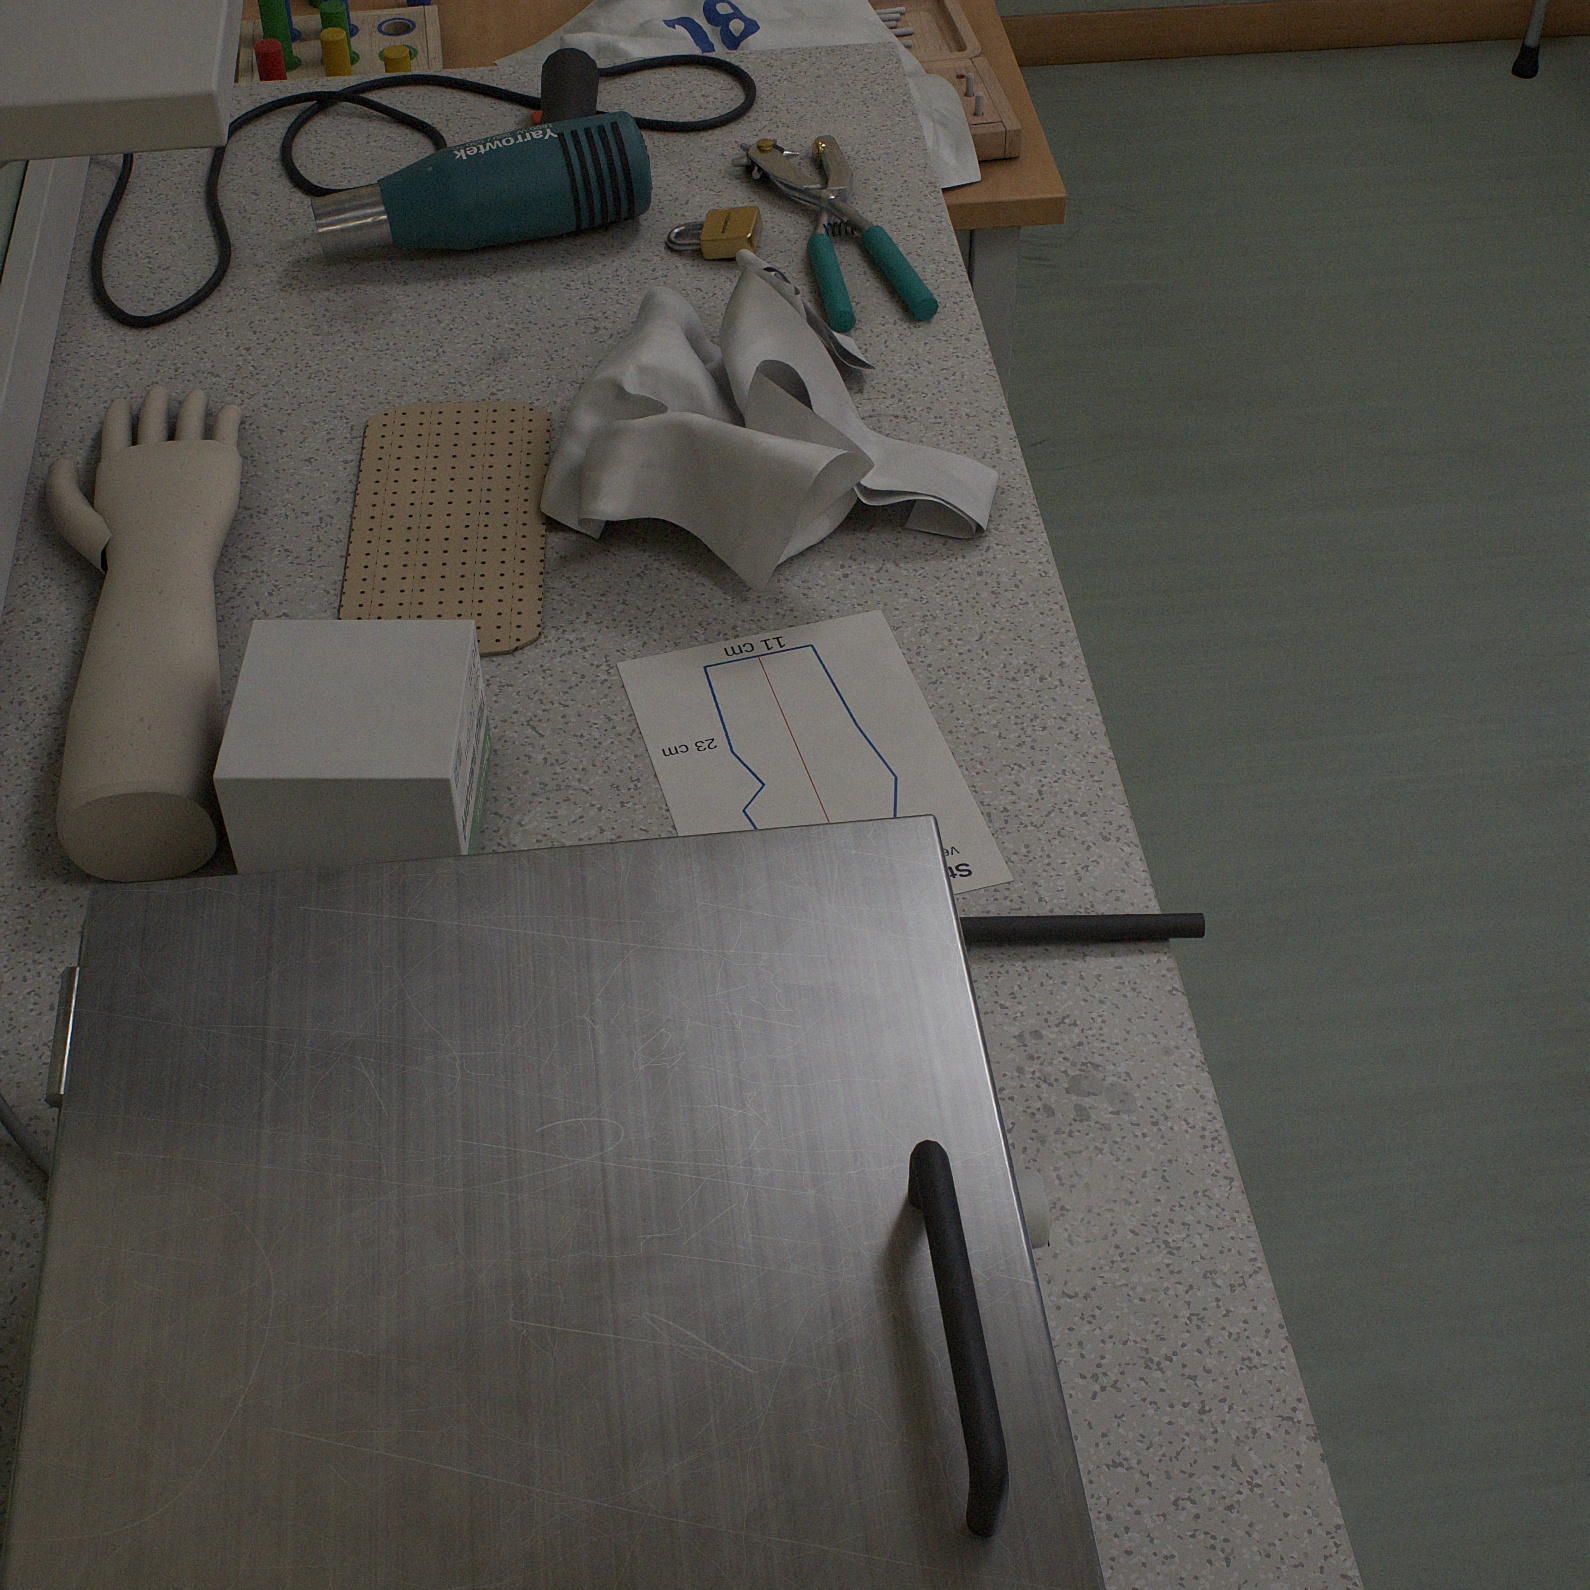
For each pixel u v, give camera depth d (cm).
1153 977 108.3
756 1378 73.9
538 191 148.1
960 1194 78.8
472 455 136.0
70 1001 85.0
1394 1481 187.0
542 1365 74.3
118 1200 78.8
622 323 146.1
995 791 116.9
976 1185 79.1
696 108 165.0
